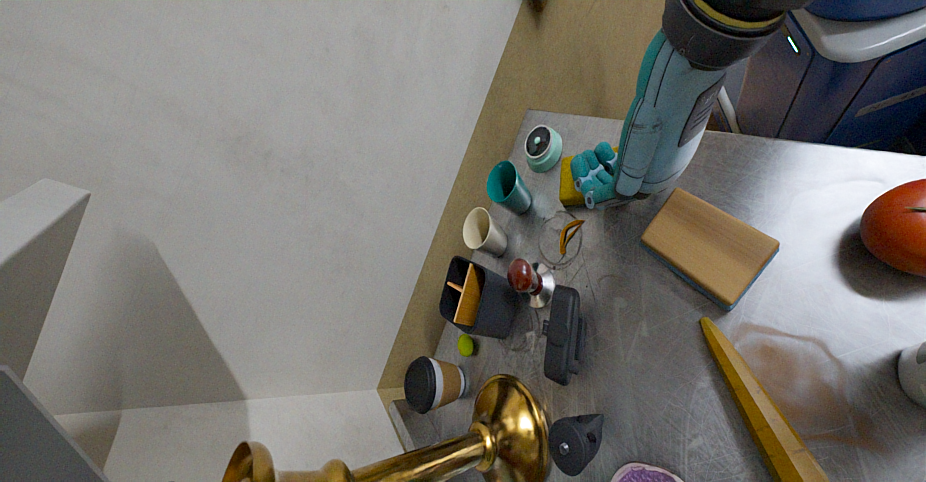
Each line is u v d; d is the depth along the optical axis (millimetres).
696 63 179
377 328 484
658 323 313
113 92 226
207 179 280
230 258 310
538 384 386
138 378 284
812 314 242
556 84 667
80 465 143
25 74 198
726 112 840
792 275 255
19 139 203
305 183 343
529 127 513
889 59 401
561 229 420
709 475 259
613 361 333
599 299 360
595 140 419
